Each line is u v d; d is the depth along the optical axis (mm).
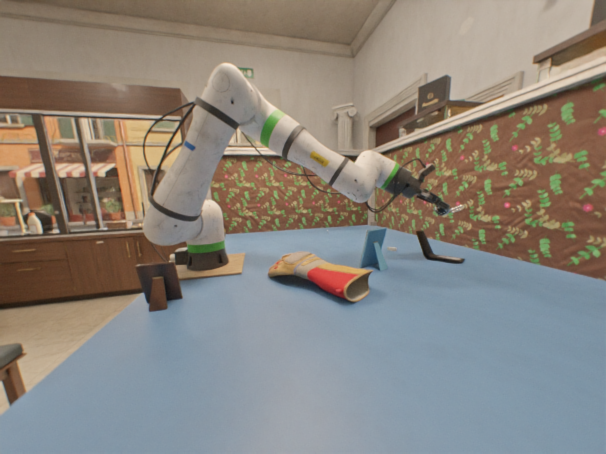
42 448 240
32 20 2352
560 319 442
